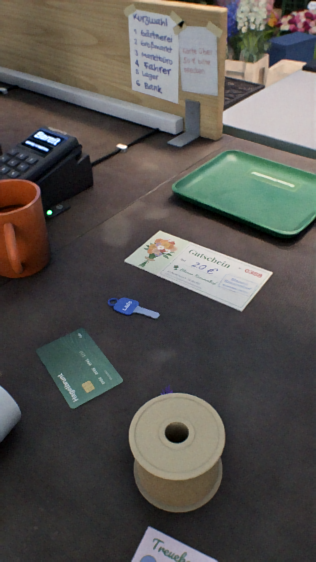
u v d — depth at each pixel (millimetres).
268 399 428
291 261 574
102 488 373
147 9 789
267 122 936
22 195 583
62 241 629
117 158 804
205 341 484
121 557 335
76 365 466
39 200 543
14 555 340
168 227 641
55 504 366
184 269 570
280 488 366
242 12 2881
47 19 957
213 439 347
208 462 333
